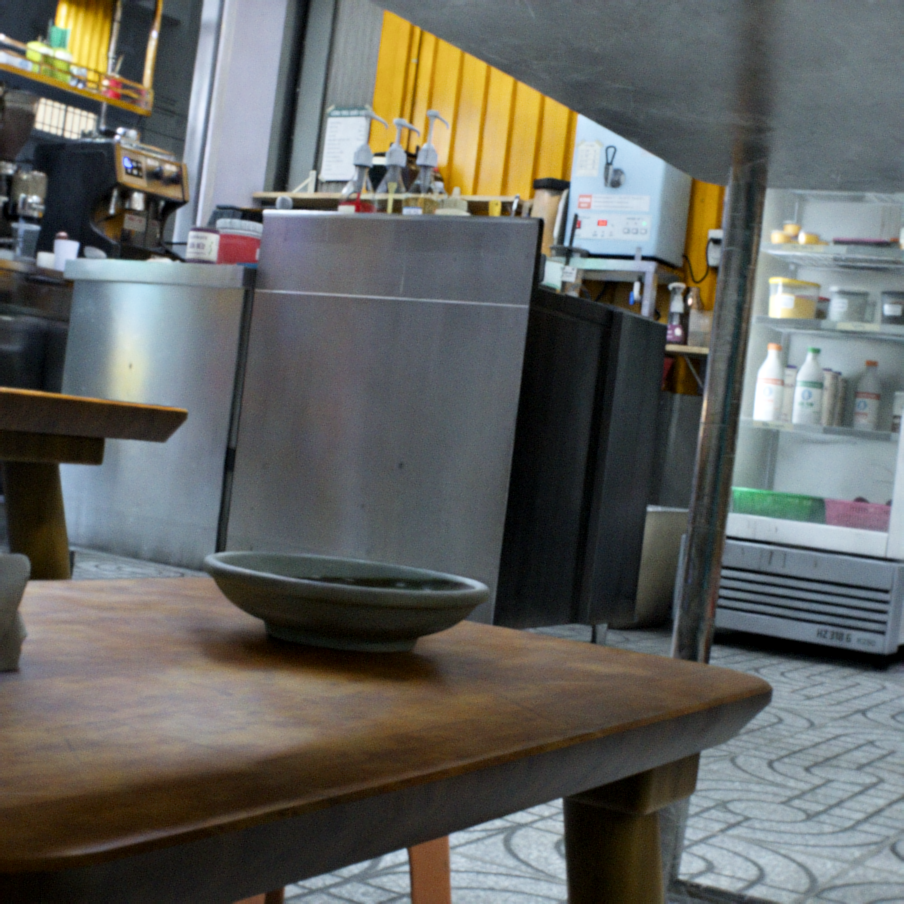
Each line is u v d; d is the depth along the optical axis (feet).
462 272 10.909
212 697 1.260
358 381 11.329
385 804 1.019
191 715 1.175
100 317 12.699
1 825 0.808
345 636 1.597
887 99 2.663
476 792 1.131
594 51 2.606
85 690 1.220
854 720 10.561
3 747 0.987
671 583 15.325
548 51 2.644
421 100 19.393
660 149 3.378
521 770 1.188
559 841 6.421
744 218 3.437
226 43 19.142
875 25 2.232
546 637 1.927
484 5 2.402
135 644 1.485
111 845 0.800
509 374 10.663
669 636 14.531
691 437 17.276
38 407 2.992
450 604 1.581
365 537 11.235
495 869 5.883
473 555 10.750
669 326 16.666
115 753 1.014
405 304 11.142
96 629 1.549
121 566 15.046
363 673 1.479
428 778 1.069
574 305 11.173
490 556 10.679
